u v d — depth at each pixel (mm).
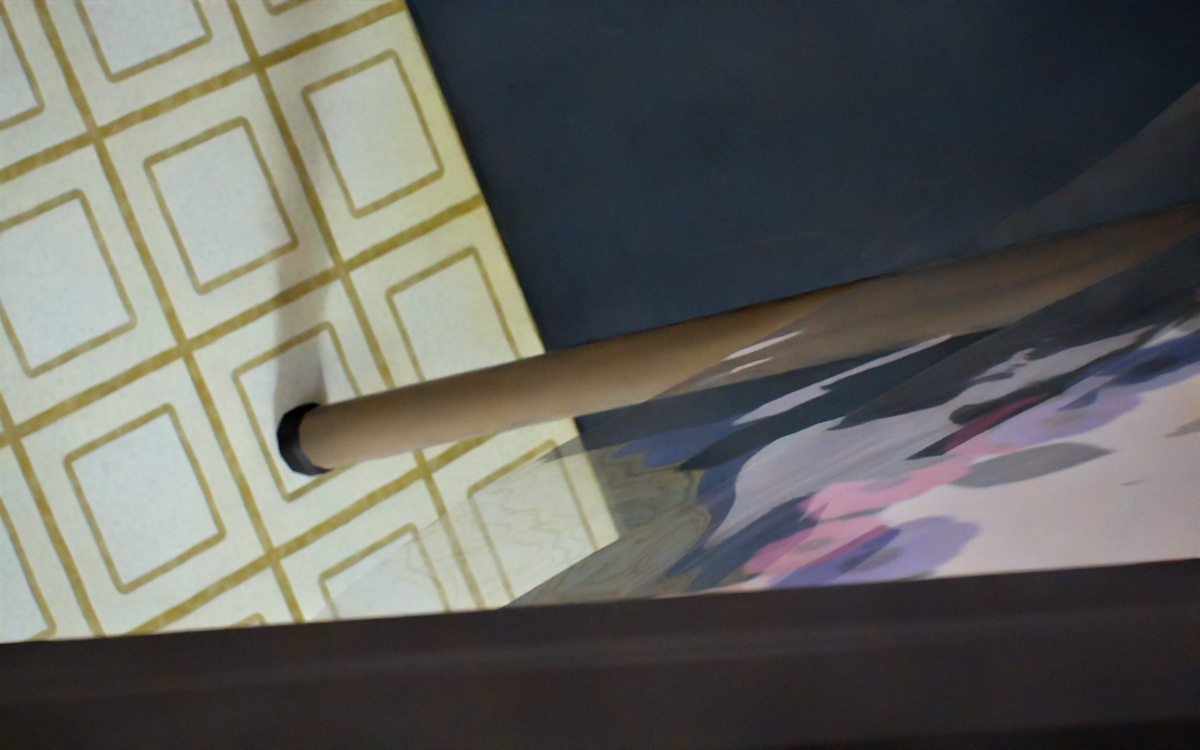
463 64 1225
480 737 132
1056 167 1082
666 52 1164
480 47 1216
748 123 1153
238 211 1170
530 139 1218
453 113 1238
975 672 136
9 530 1085
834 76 1123
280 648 146
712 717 133
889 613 145
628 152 1191
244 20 1185
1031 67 1073
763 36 1135
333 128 1205
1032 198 1092
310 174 1194
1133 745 128
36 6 1125
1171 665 135
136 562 1117
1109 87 1058
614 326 1226
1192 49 1035
